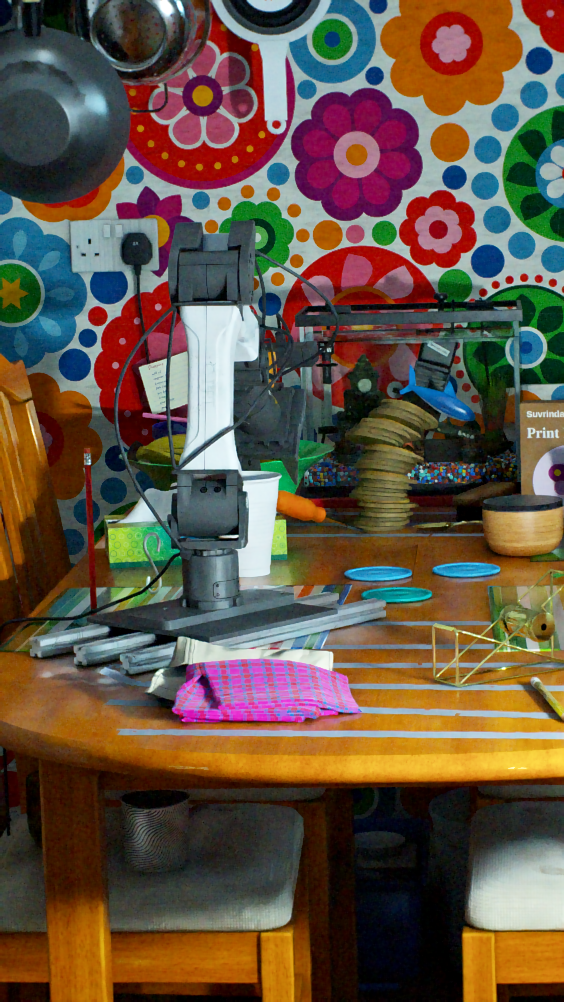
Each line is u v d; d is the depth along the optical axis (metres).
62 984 2.643
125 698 2.512
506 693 2.478
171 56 3.986
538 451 3.499
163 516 3.350
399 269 4.188
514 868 2.849
